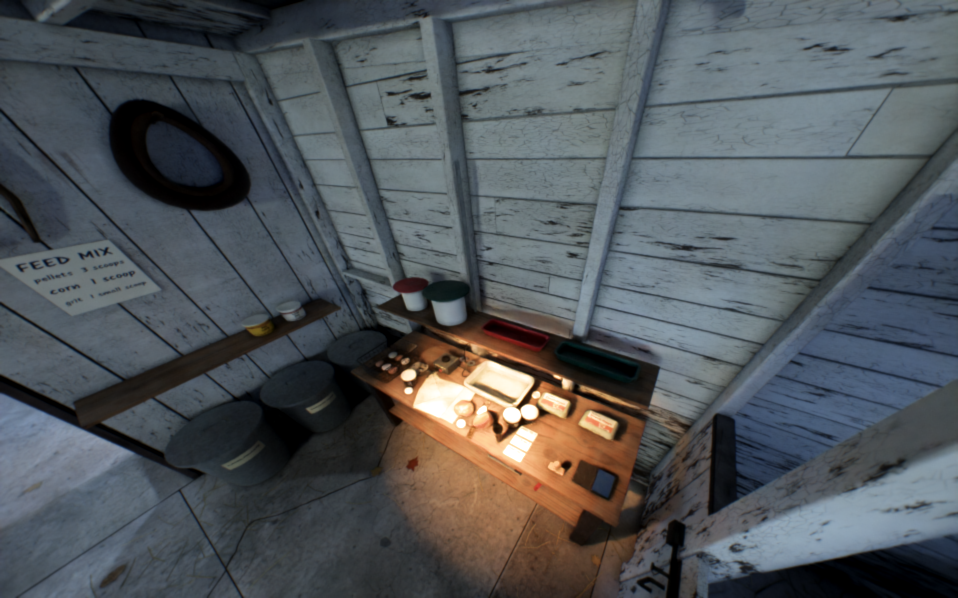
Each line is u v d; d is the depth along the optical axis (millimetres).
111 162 1229
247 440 1662
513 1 753
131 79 1199
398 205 1553
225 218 1596
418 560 1508
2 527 1725
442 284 1453
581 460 1235
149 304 1472
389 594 1399
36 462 2085
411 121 1193
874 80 572
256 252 1770
